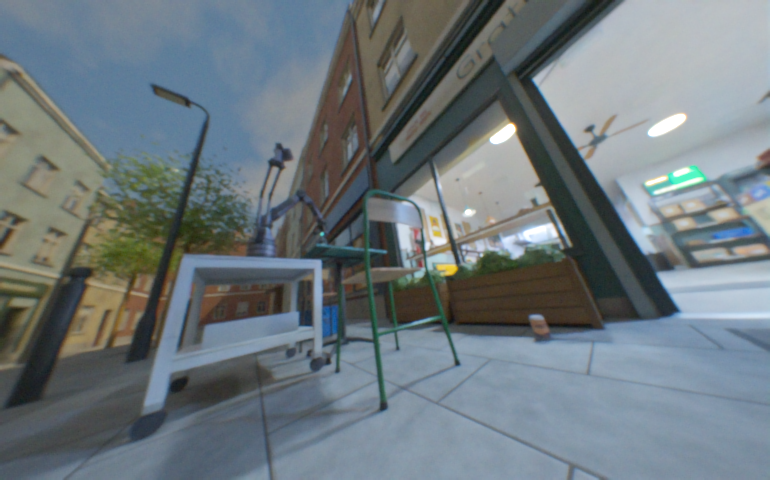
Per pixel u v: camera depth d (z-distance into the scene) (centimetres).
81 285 135.7
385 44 390.2
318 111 872.3
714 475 25.3
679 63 218.0
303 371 95.0
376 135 374.0
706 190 382.2
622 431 34.1
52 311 125.0
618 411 38.9
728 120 325.8
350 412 52.7
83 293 136.4
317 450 40.3
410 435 40.7
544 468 29.5
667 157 417.8
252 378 95.8
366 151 392.8
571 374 55.5
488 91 189.6
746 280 167.0
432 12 274.3
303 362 111.8
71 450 54.3
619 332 84.4
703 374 46.7
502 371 63.8
